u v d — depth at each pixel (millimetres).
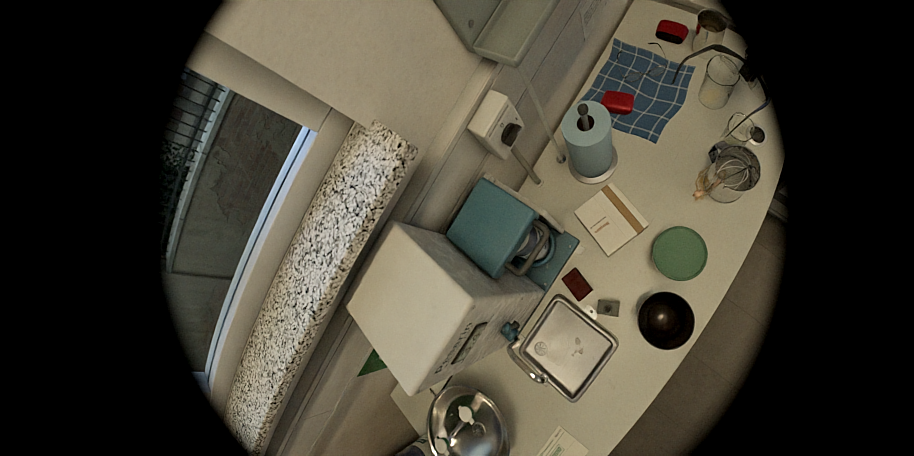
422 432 934
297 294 456
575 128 668
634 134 817
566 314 803
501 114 540
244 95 334
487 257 566
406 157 412
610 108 836
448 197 634
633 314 727
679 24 772
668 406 1280
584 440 709
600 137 635
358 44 373
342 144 482
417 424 949
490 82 547
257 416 459
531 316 852
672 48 806
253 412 467
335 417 846
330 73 366
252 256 467
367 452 1256
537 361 811
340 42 354
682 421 1226
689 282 678
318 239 457
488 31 499
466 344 465
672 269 638
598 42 898
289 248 495
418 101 500
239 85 323
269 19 280
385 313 463
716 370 1210
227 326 474
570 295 813
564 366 775
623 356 715
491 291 488
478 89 544
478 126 545
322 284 430
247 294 472
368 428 1101
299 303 449
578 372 754
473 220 598
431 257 452
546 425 763
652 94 813
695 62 766
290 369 443
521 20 477
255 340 498
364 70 399
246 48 278
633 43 870
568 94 922
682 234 642
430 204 599
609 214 763
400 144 410
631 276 749
